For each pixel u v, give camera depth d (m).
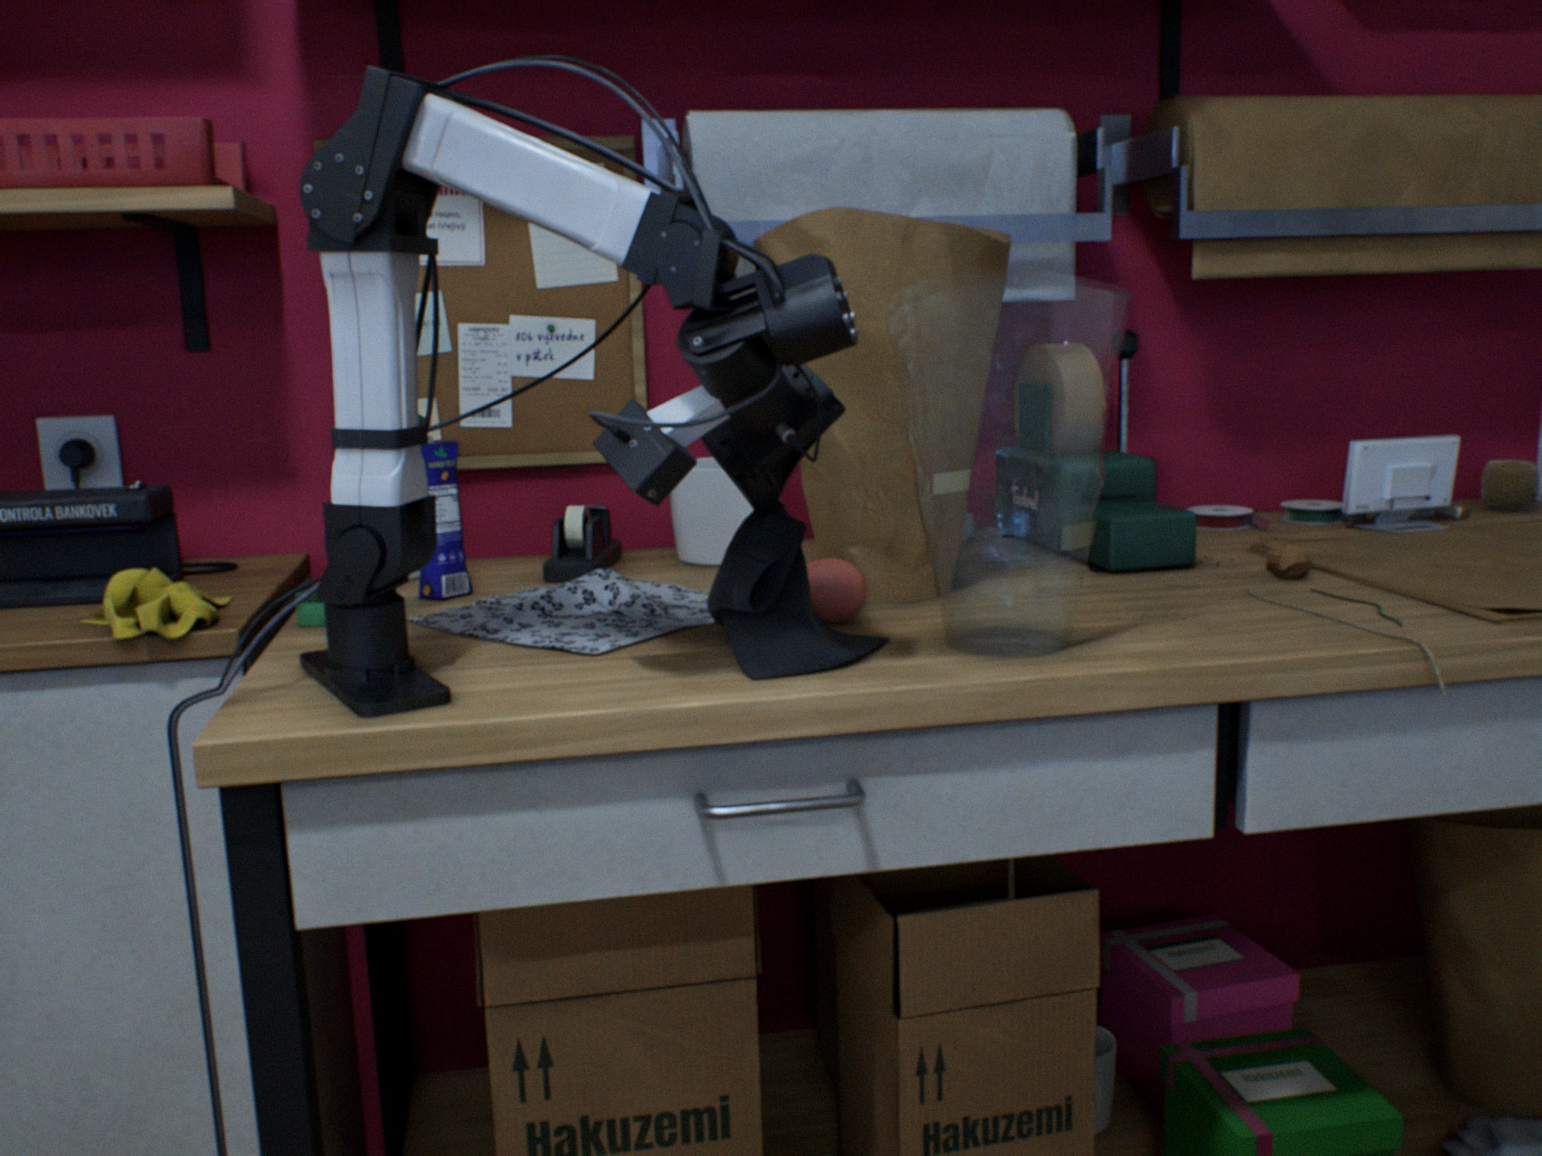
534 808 1.024
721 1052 1.283
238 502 1.602
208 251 1.547
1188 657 1.096
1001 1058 1.285
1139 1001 1.624
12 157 1.291
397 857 1.013
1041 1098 1.304
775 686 1.051
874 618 1.269
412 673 1.084
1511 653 1.125
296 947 1.030
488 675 1.111
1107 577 1.422
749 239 1.458
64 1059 1.276
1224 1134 1.313
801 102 1.628
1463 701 1.145
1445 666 1.117
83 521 1.358
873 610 1.303
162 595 1.233
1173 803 1.116
